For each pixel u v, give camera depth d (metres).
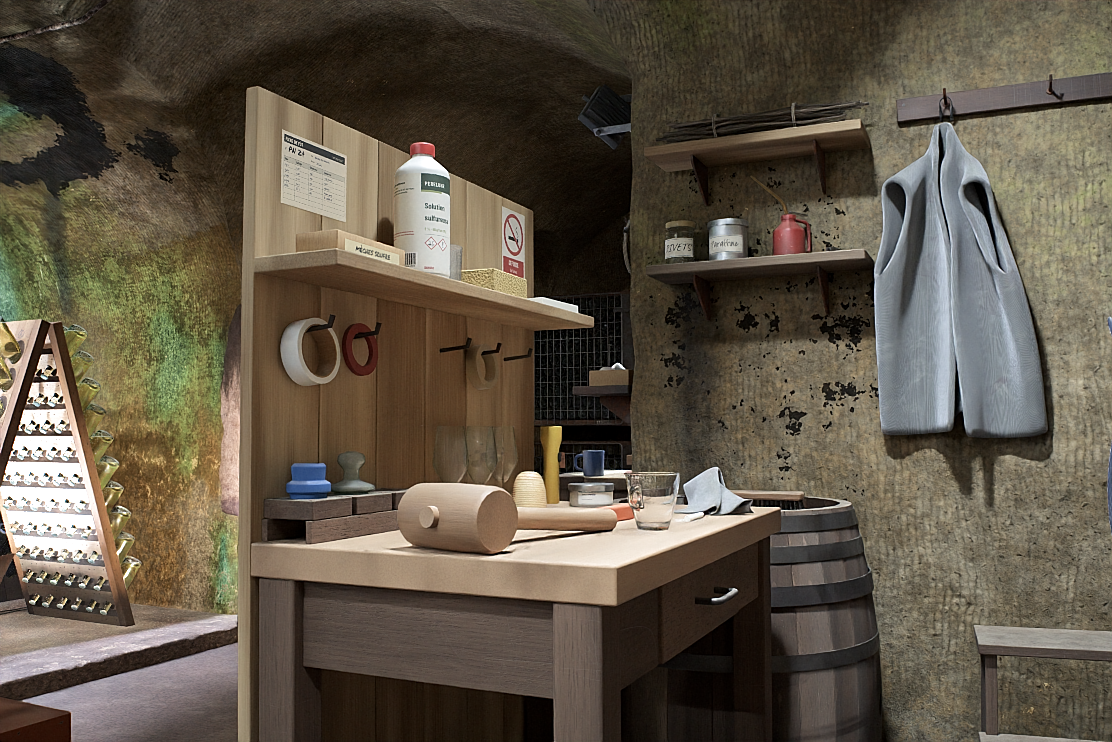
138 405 5.268
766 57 2.597
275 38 4.275
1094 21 2.255
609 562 1.064
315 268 1.249
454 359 1.748
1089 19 2.260
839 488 2.451
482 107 5.477
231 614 4.894
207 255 5.014
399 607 1.181
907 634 2.363
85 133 4.511
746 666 1.752
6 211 5.172
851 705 1.924
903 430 2.350
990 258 2.192
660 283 2.695
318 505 1.256
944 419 2.255
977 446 2.320
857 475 2.433
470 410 1.795
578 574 1.056
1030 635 2.009
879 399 2.370
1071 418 2.234
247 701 1.249
